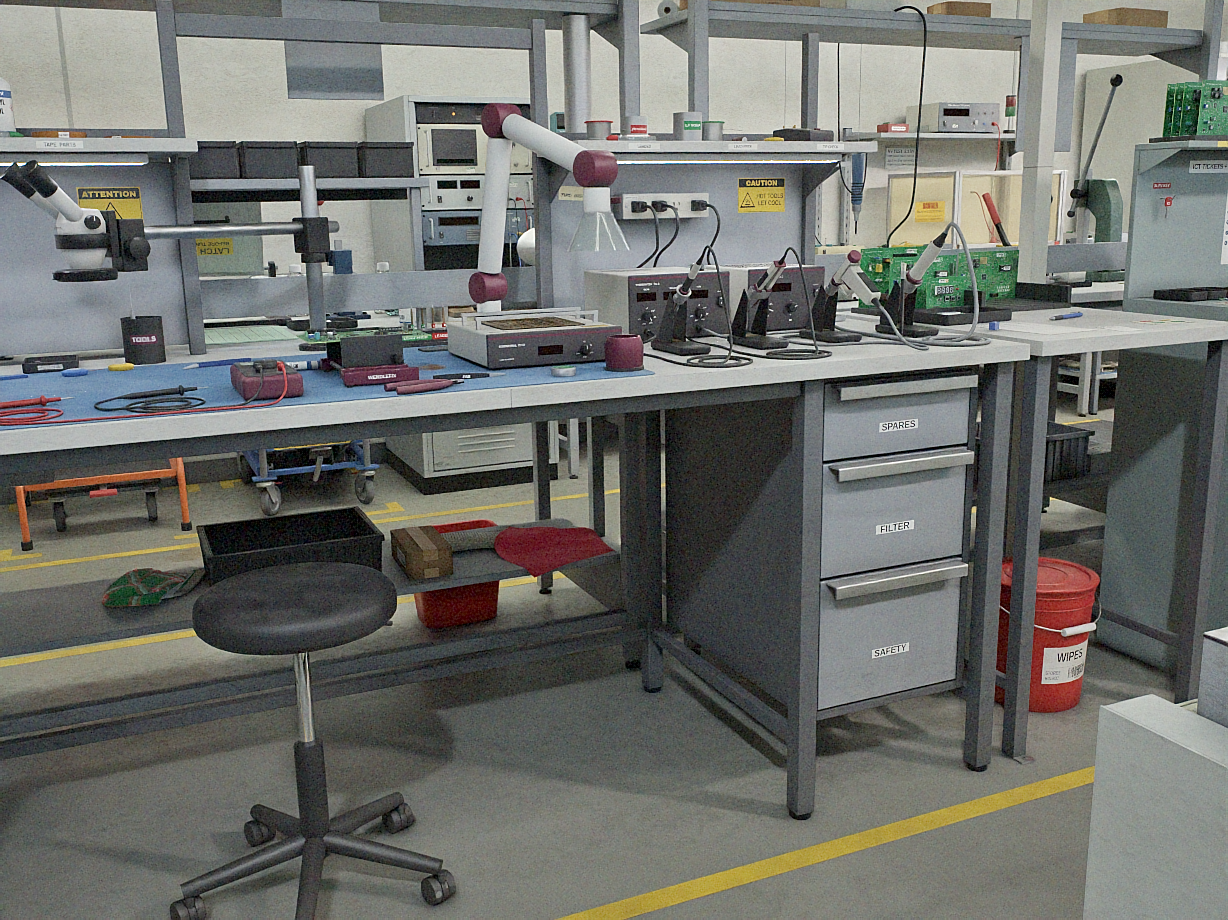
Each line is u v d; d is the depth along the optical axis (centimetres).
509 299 259.9
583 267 257.4
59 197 185.5
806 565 210.5
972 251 311.3
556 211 252.3
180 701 250.2
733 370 192.7
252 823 215.6
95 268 193.1
